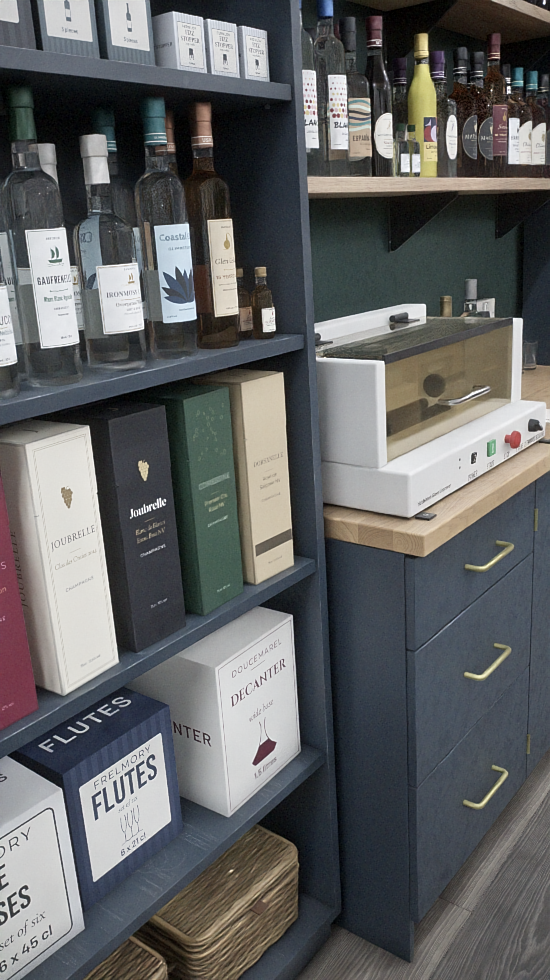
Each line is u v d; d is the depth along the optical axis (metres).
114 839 1.281
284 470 1.404
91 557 1.101
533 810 2.097
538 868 1.910
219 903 1.517
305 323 1.361
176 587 1.234
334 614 1.560
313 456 1.426
